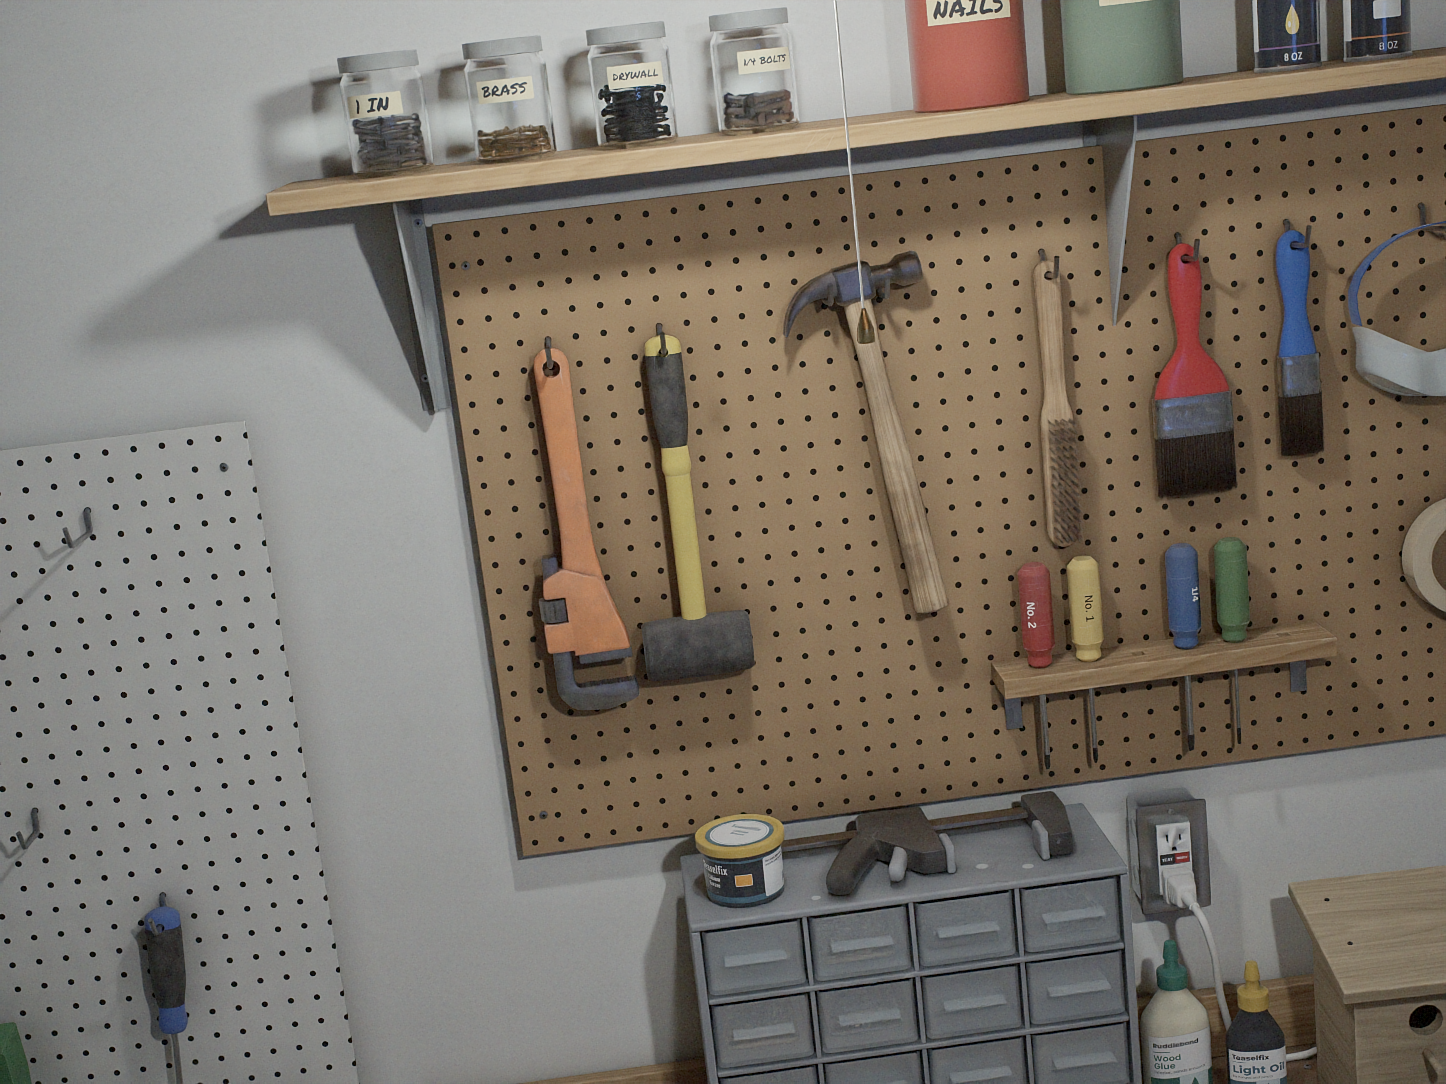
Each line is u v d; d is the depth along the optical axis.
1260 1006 1.879
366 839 1.910
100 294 1.766
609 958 1.960
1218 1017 2.003
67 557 1.797
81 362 1.779
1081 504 1.858
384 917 1.931
